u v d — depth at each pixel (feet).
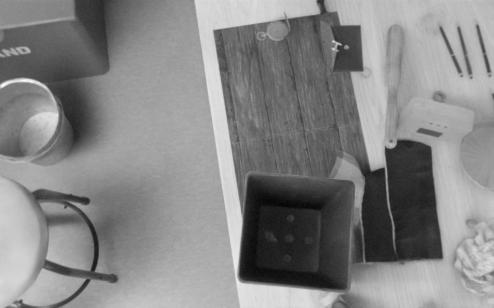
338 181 3.108
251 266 3.433
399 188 3.618
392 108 3.632
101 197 6.648
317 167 3.675
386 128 3.604
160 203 6.623
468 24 3.887
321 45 3.863
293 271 3.505
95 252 5.927
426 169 3.621
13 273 4.289
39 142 6.793
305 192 3.350
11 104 6.408
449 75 3.807
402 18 3.904
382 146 3.704
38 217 4.443
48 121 6.850
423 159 3.616
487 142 3.661
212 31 3.901
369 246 3.507
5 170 6.736
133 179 6.691
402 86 3.794
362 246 3.559
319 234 3.567
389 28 3.772
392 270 3.527
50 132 6.819
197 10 3.938
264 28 3.897
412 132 3.695
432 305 3.397
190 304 6.364
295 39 3.876
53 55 6.245
